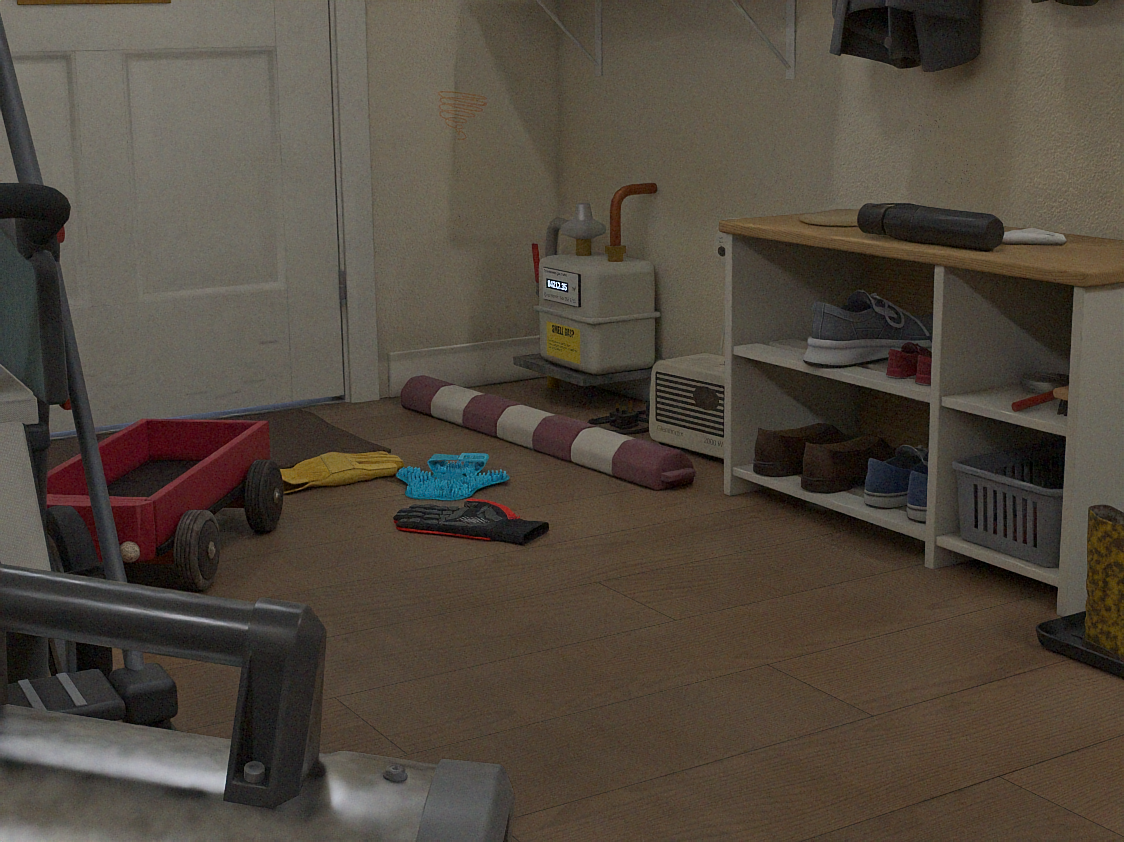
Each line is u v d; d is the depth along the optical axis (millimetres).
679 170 3302
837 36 2581
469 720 1862
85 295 3199
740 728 1830
